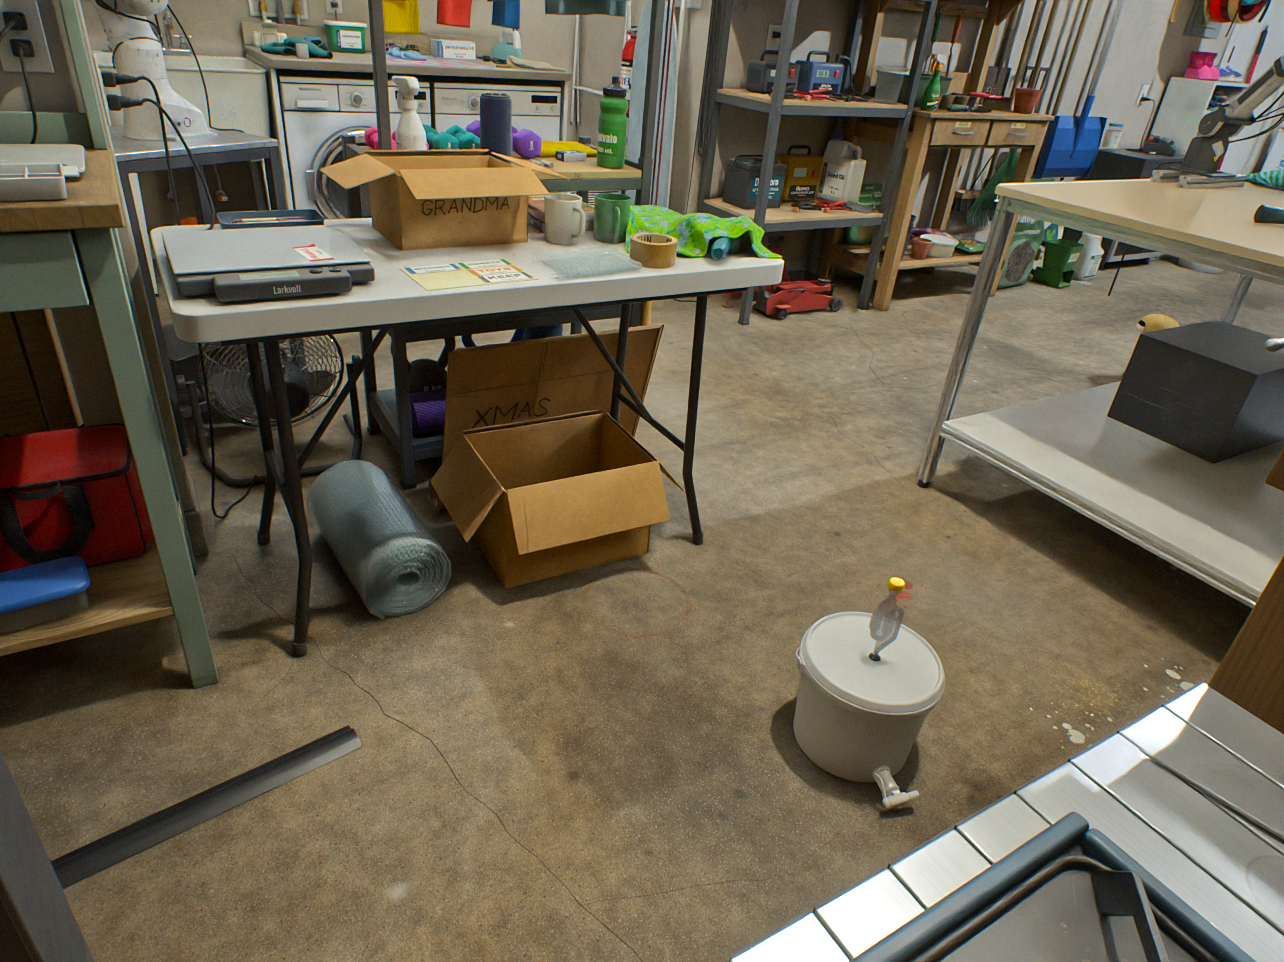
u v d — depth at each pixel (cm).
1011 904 40.9
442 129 357.2
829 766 148.2
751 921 123.4
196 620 147.8
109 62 328.2
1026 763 154.9
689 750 151.1
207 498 210.6
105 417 166.2
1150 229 175.5
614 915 122.5
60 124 138.1
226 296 123.8
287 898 120.7
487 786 140.6
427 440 220.1
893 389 312.6
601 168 211.3
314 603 178.4
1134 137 521.3
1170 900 41.0
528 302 147.2
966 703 167.6
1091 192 207.1
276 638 168.0
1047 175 465.6
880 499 238.1
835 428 277.9
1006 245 424.0
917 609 193.8
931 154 438.6
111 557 151.4
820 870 131.7
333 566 190.2
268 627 170.7
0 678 152.9
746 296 357.8
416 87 179.9
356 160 161.9
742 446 260.6
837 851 135.0
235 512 206.1
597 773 144.9
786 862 132.5
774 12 352.3
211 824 130.2
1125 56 480.6
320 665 162.4
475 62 376.5
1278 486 67.0
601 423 214.4
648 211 206.2
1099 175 498.5
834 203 366.9
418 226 158.3
